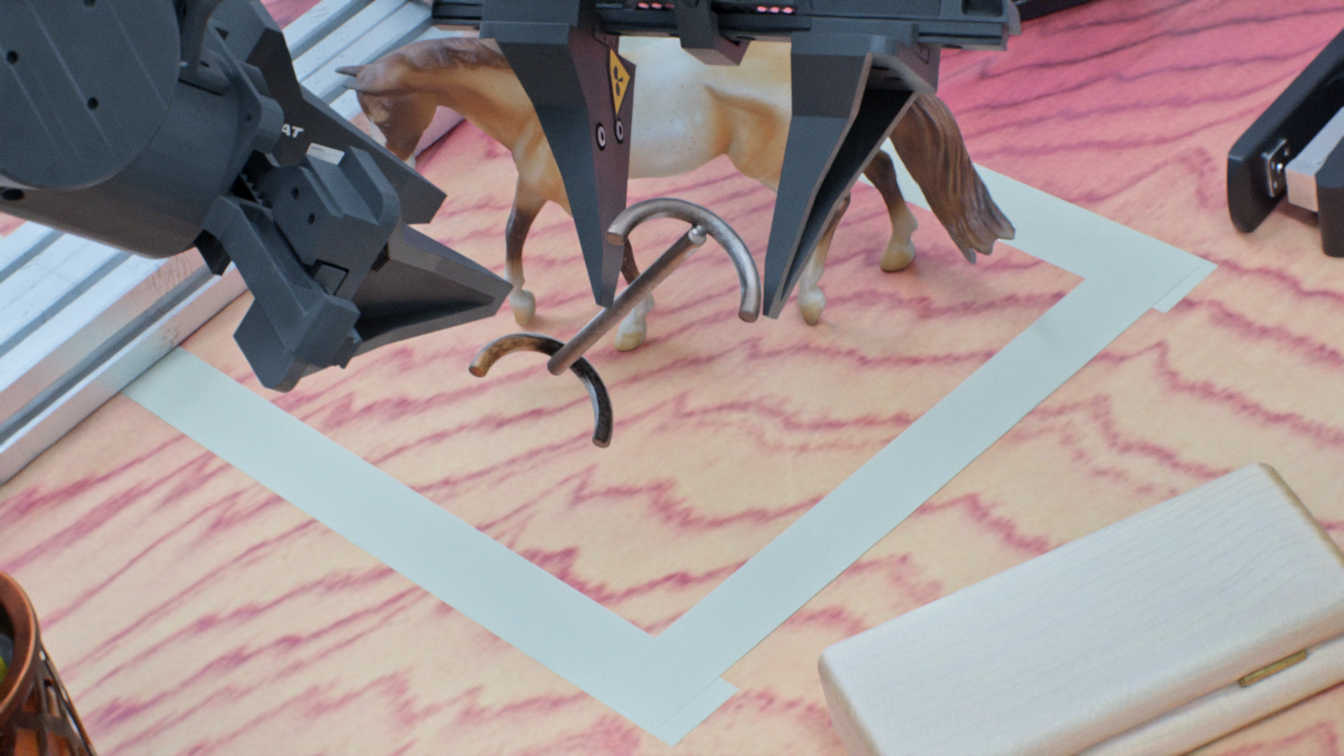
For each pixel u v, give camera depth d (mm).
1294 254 1220
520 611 1166
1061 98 1325
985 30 909
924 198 1295
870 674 1048
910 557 1143
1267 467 1080
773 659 1120
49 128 728
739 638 1131
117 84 738
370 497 1231
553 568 1179
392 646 1167
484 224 1346
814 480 1184
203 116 822
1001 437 1180
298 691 1160
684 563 1166
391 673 1156
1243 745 1043
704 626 1139
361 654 1167
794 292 1268
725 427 1217
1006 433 1181
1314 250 1219
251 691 1165
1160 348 1197
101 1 733
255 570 1214
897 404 1206
